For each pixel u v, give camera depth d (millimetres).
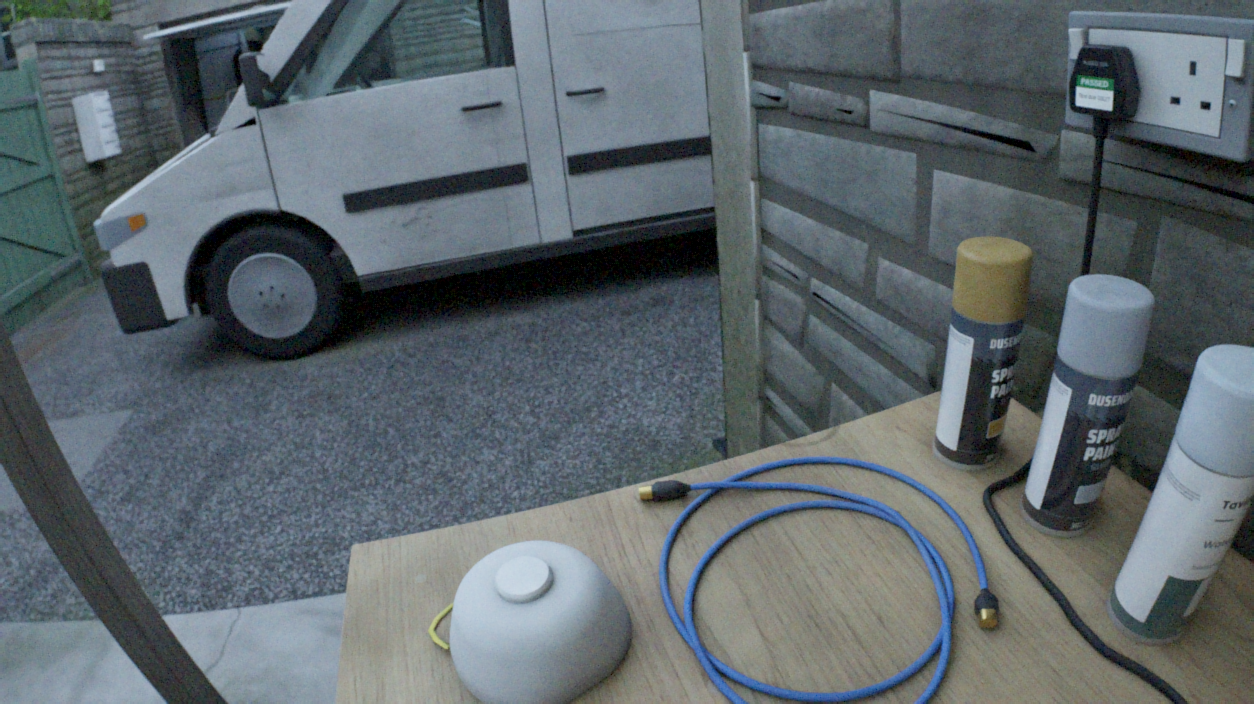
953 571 379
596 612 340
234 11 5412
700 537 448
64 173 3853
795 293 1020
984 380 442
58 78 3817
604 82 2570
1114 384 336
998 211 551
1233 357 250
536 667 313
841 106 772
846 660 330
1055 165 480
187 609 1242
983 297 423
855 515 448
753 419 1274
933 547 397
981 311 427
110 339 2956
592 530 466
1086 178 442
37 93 3513
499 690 315
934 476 474
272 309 2459
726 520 462
